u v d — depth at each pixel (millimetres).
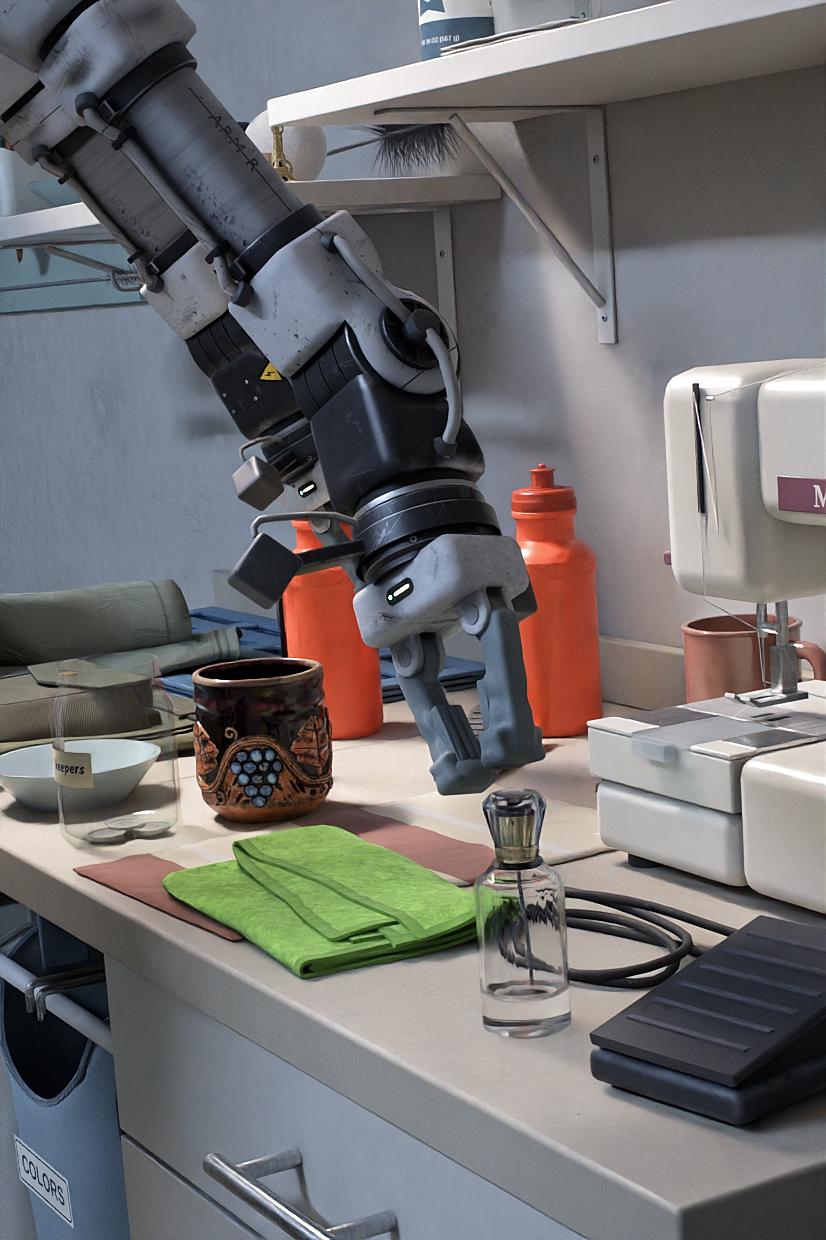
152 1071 1249
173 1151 1238
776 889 1099
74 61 997
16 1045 1862
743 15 1152
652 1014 886
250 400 1476
